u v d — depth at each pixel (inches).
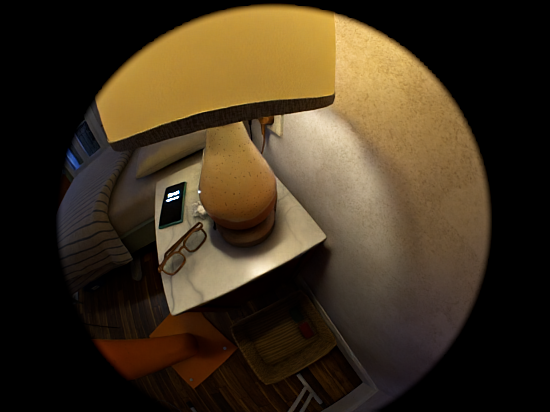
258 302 29.42
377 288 9.71
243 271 10.43
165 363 11.87
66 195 20.29
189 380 17.22
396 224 6.70
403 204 5.89
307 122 9.45
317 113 8.18
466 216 2.79
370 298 10.88
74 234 11.71
